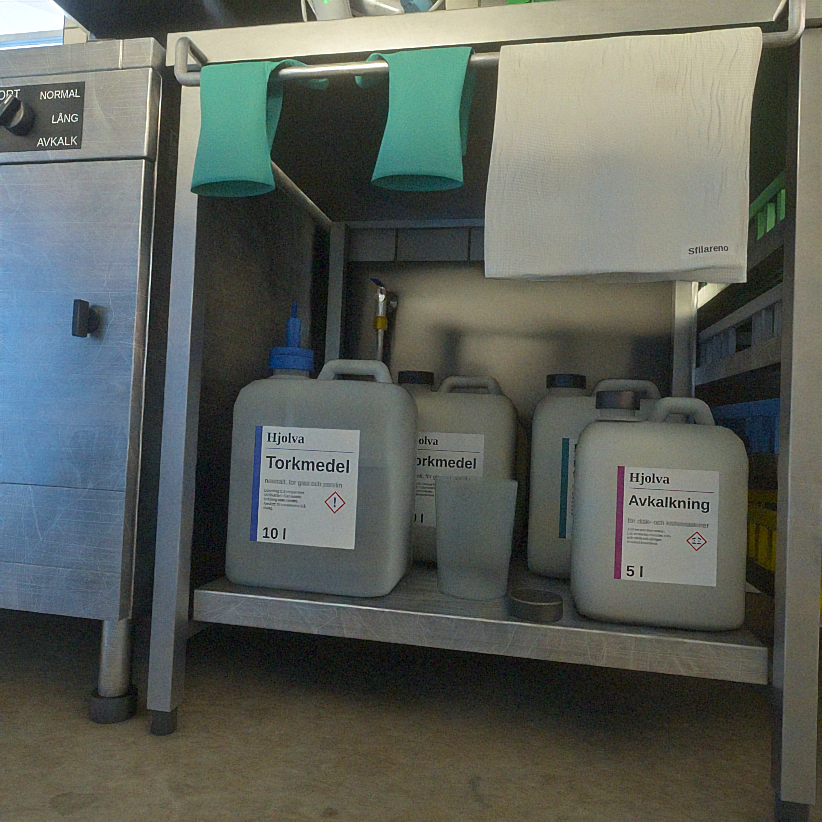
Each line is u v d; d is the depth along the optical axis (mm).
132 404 767
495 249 643
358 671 1007
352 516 803
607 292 1332
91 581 764
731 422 1018
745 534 733
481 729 831
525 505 1347
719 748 808
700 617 721
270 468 826
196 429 811
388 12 1226
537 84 643
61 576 772
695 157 611
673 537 729
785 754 643
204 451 933
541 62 642
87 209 785
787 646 646
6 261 805
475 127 955
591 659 716
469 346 1383
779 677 657
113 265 775
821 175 657
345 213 1375
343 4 1132
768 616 1245
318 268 1376
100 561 762
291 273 1230
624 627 732
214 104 699
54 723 797
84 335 765
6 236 806
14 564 785
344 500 805
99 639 1097
